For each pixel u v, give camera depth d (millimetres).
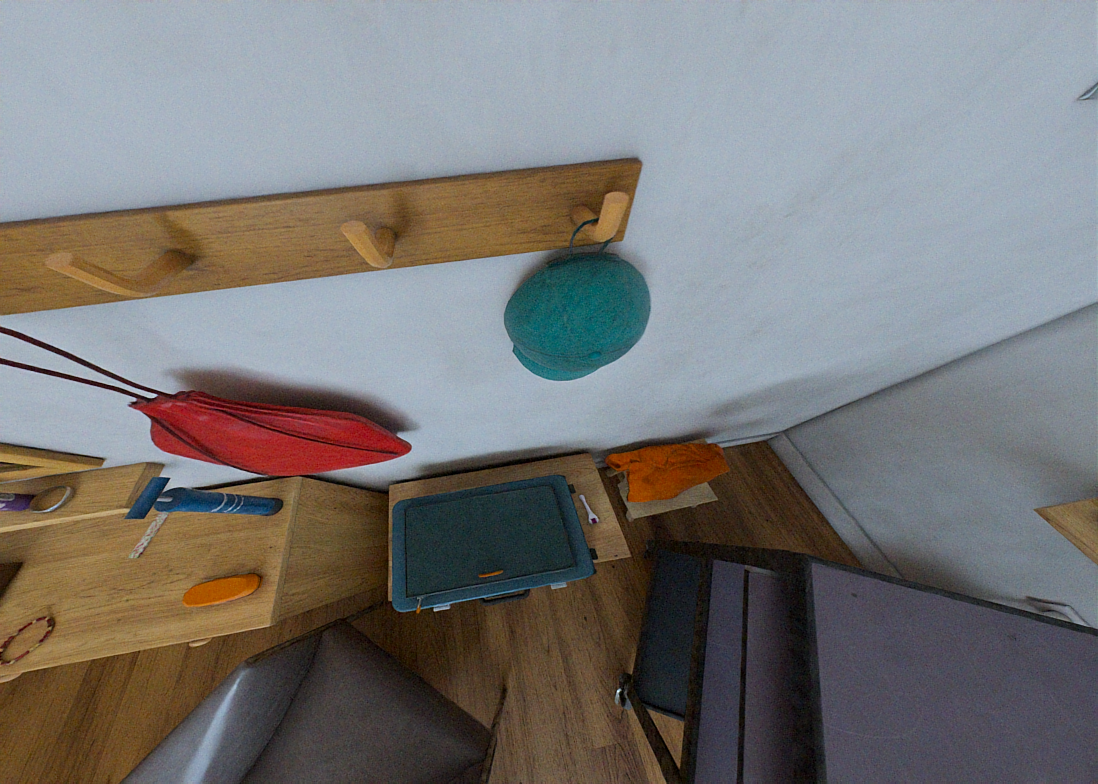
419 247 291
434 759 831
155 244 250
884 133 276
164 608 728
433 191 247
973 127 284
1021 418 869
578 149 248
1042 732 448
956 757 438
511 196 261
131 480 653
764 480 1659
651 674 1097
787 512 1562
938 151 301
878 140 281
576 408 811
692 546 1018
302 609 800
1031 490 886
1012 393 873
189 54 172
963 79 247
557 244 313
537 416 819
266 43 173
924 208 366
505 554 864
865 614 533
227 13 162
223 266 277
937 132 283
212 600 701
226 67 179
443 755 839
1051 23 222
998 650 501
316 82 190
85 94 180
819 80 232
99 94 181
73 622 718
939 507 1101
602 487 1195
